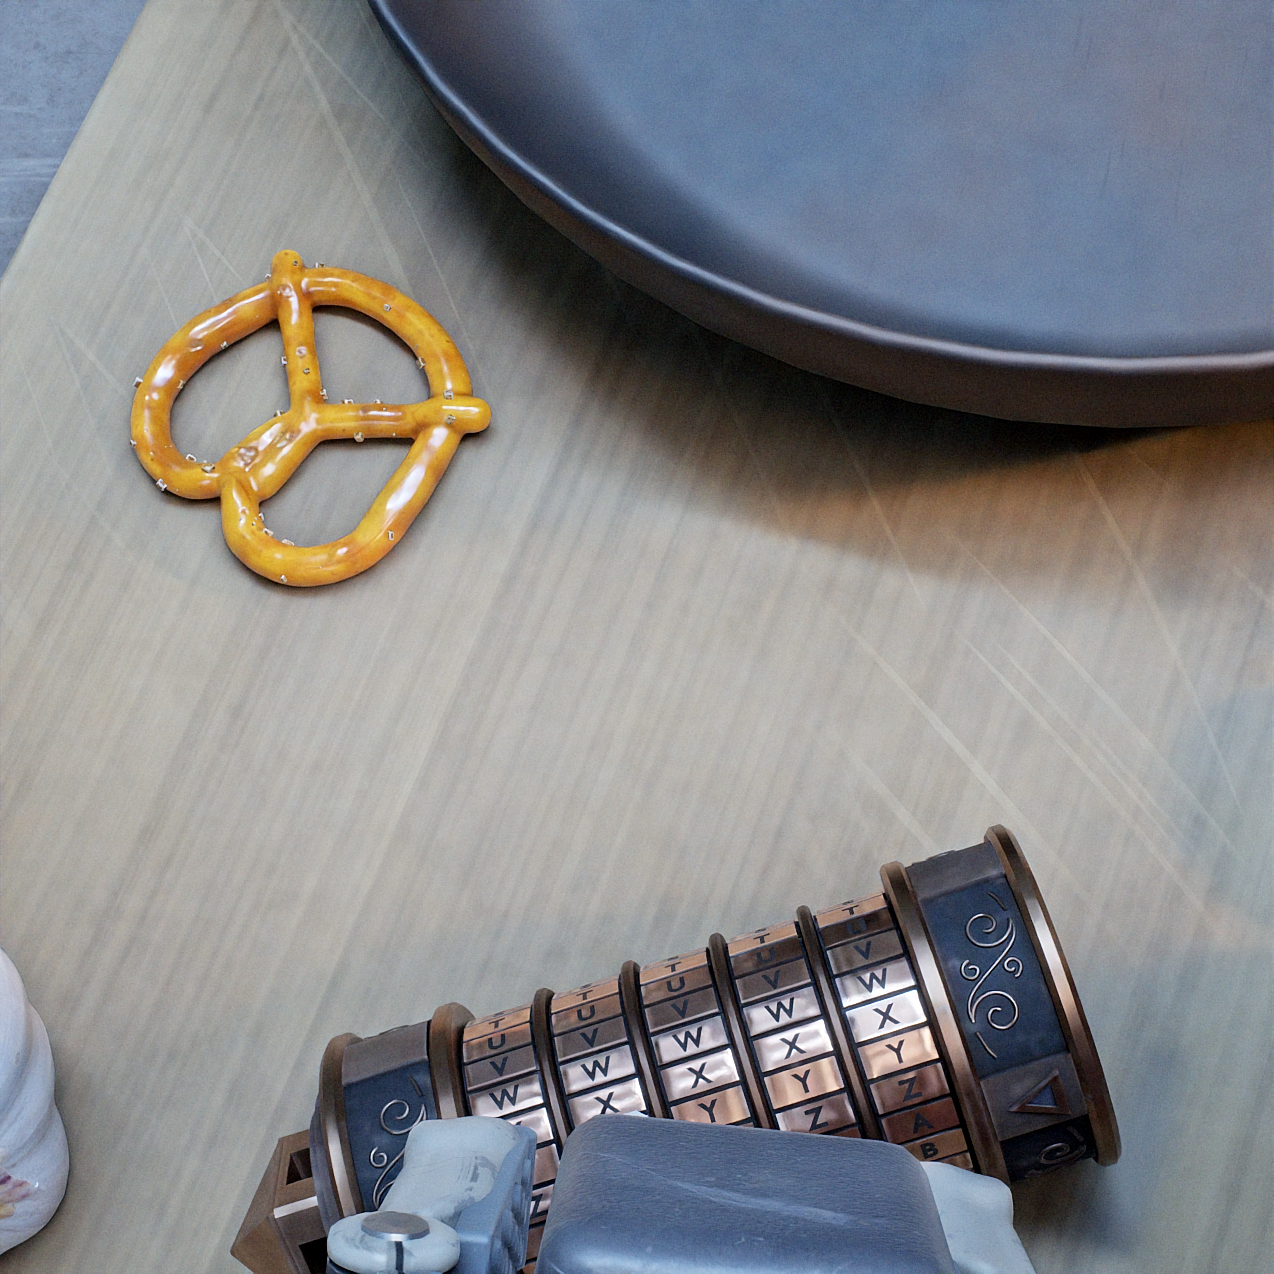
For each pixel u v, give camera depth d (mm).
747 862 321
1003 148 354
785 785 325
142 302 375
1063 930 310
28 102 1547
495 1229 213
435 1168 226
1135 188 347
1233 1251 291
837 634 332
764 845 322
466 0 372
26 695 351
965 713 324
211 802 339
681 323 356
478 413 349
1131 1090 301
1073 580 329
